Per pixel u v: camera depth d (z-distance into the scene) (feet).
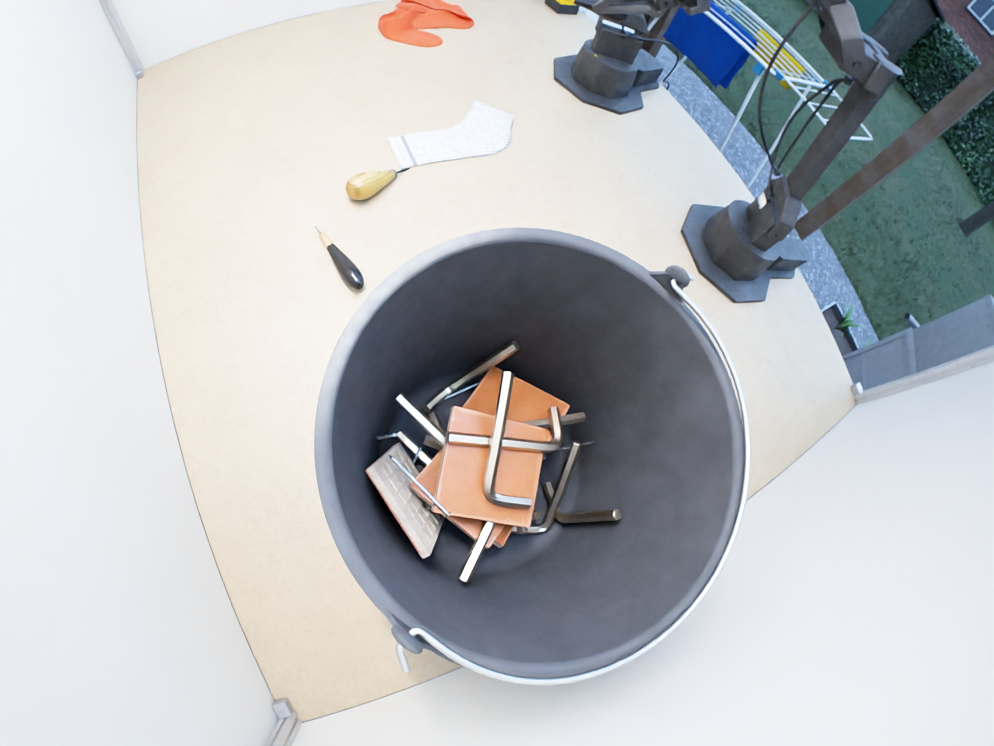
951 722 0.204
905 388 1.470
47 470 0.762
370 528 1.021
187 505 1.466
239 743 1.012
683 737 0.612
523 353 1.473
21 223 0.818
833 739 0.368
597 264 0.927
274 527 1.552
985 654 0.228
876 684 0.392
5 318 0.719
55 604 0.629
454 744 0.959
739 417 0.824
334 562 1.538
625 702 0.834
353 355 0.834
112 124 1.593
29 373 0.782
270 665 1.430
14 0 0.636
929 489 0.715
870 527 0.819
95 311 1.194
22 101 0.798
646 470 1.167
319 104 2.043
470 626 0.874
